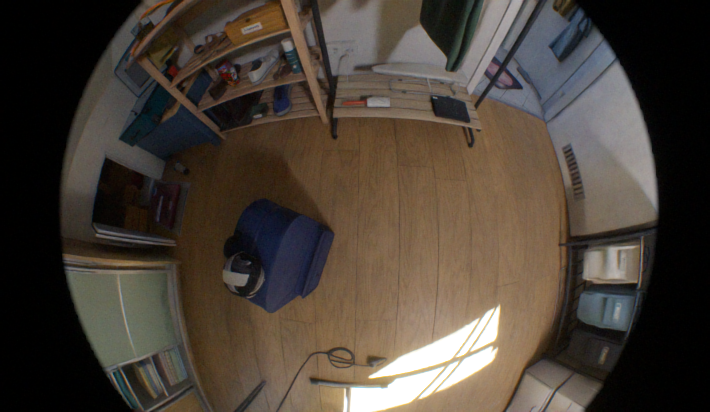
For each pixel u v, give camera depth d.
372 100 0.701
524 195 0.803
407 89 0.764
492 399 0.531
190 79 0.555
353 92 0.769
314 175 0.871
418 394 0.617
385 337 0.710
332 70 0.863
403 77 0.784
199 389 0.525
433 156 0.866
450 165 0.854
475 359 0.640
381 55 0.747
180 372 0.500
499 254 0.752
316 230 0.598
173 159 0.988
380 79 0.783
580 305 0.415
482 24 0.401
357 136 0.903
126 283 0.329
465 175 0.844
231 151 0.937
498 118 0.912
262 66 0.570
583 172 0.568
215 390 0.604
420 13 0.423
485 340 0.661
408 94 0.756
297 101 0.876
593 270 0.381
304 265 0.567
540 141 0.874
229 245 0.348
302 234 0.480
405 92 0.752
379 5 0.441
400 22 0.525
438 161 0.860
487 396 0.548
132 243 0.455
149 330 0.385
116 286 0.251
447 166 0.853
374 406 0.612
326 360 0.692
